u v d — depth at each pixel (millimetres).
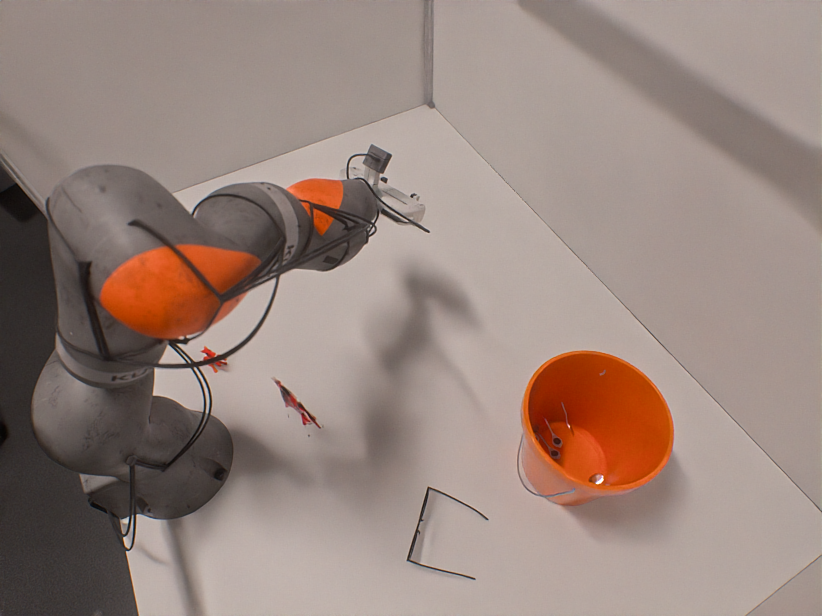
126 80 1359
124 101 1394
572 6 1114
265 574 1028
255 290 1434
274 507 1101
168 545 1063
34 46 1210
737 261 1007
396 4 1574
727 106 895
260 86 1551
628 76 1058
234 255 608
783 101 810
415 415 1213
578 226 1417
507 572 1021
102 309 629
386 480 1129
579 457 1143
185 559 1047
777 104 820
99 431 788
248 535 1070
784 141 834
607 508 1086
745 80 850
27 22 1171
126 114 1421
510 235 1530
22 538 1756
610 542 1048
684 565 1021
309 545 1057
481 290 1417
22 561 1715
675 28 922
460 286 1427
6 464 1904
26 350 2184
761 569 1014
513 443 1170
